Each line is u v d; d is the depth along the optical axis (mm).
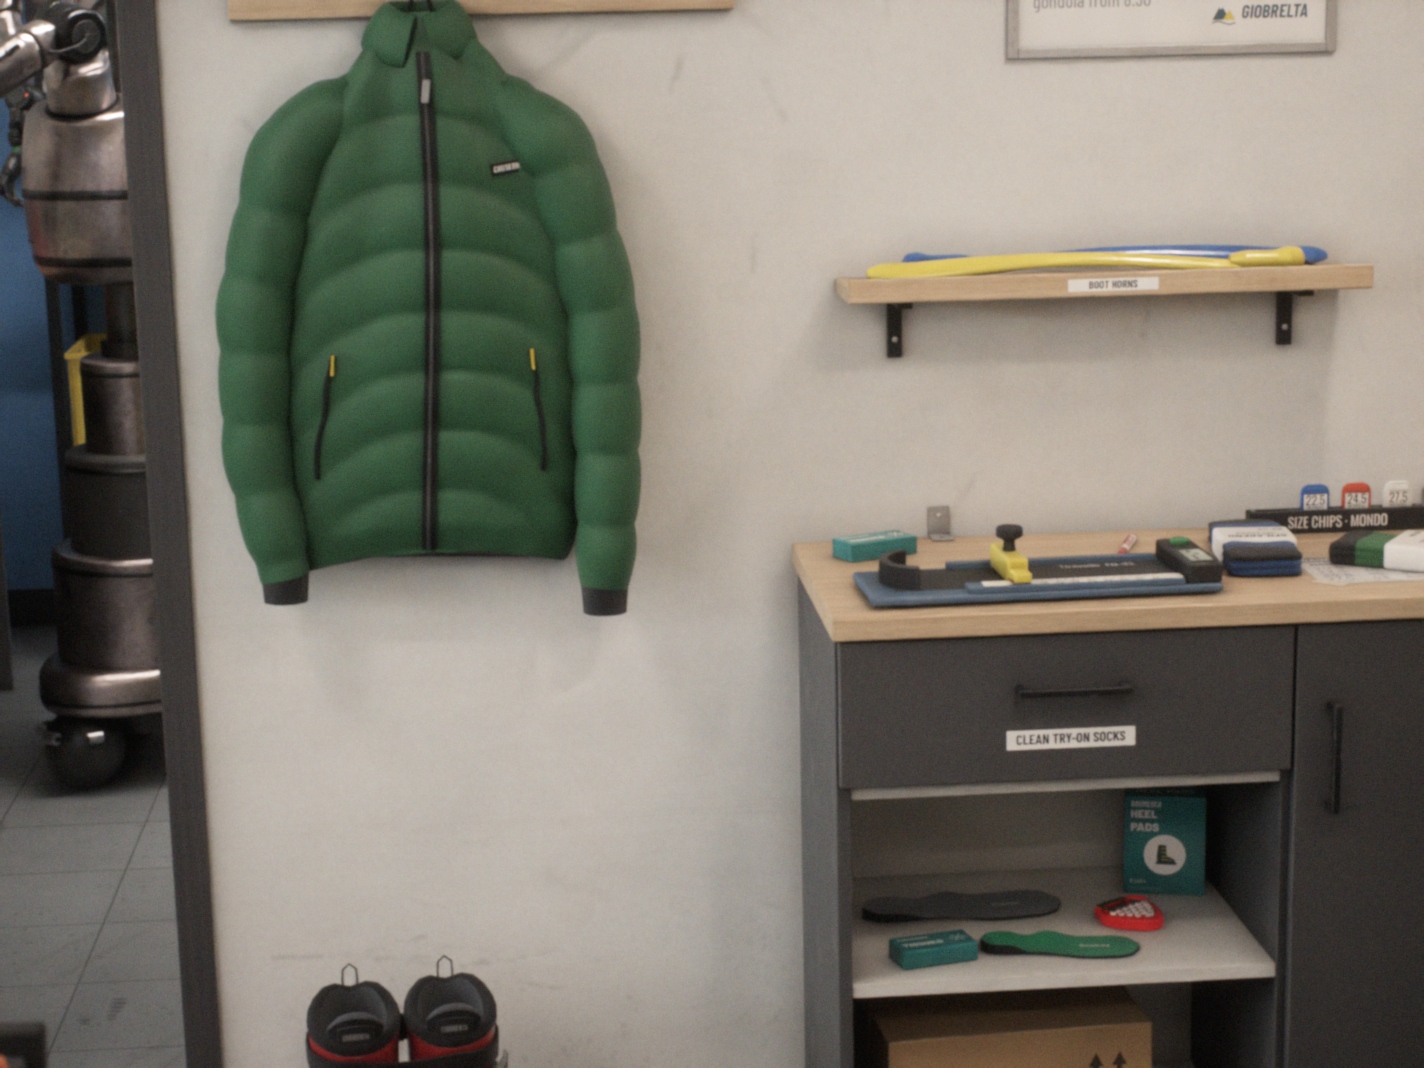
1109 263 3480
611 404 3450
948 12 3510
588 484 3476
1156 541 3391
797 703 3687
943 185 3556
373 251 3406
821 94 3519
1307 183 3594
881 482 3632
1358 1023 3354
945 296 3443
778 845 3727
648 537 3623
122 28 3422
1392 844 3308
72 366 6569
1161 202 3584
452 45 3371
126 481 5540
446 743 3659
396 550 3501
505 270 3417
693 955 3750
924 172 3551
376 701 3640
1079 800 3717
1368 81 3573
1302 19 3547
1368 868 3312
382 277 3406
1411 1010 3356
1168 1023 3796
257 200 3381
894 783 3241
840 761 3231
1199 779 3297
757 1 3488
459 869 3698
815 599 3355
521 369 3445
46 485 7047
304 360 3445
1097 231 3585
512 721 3660
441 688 3643
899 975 3344
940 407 3618
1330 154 3589
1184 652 3236
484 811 3683
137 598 5547
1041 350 3613
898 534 3538
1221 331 3627
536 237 3417
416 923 3709
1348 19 3553
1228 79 3557
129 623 5557
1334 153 3589
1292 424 3661
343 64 3463
